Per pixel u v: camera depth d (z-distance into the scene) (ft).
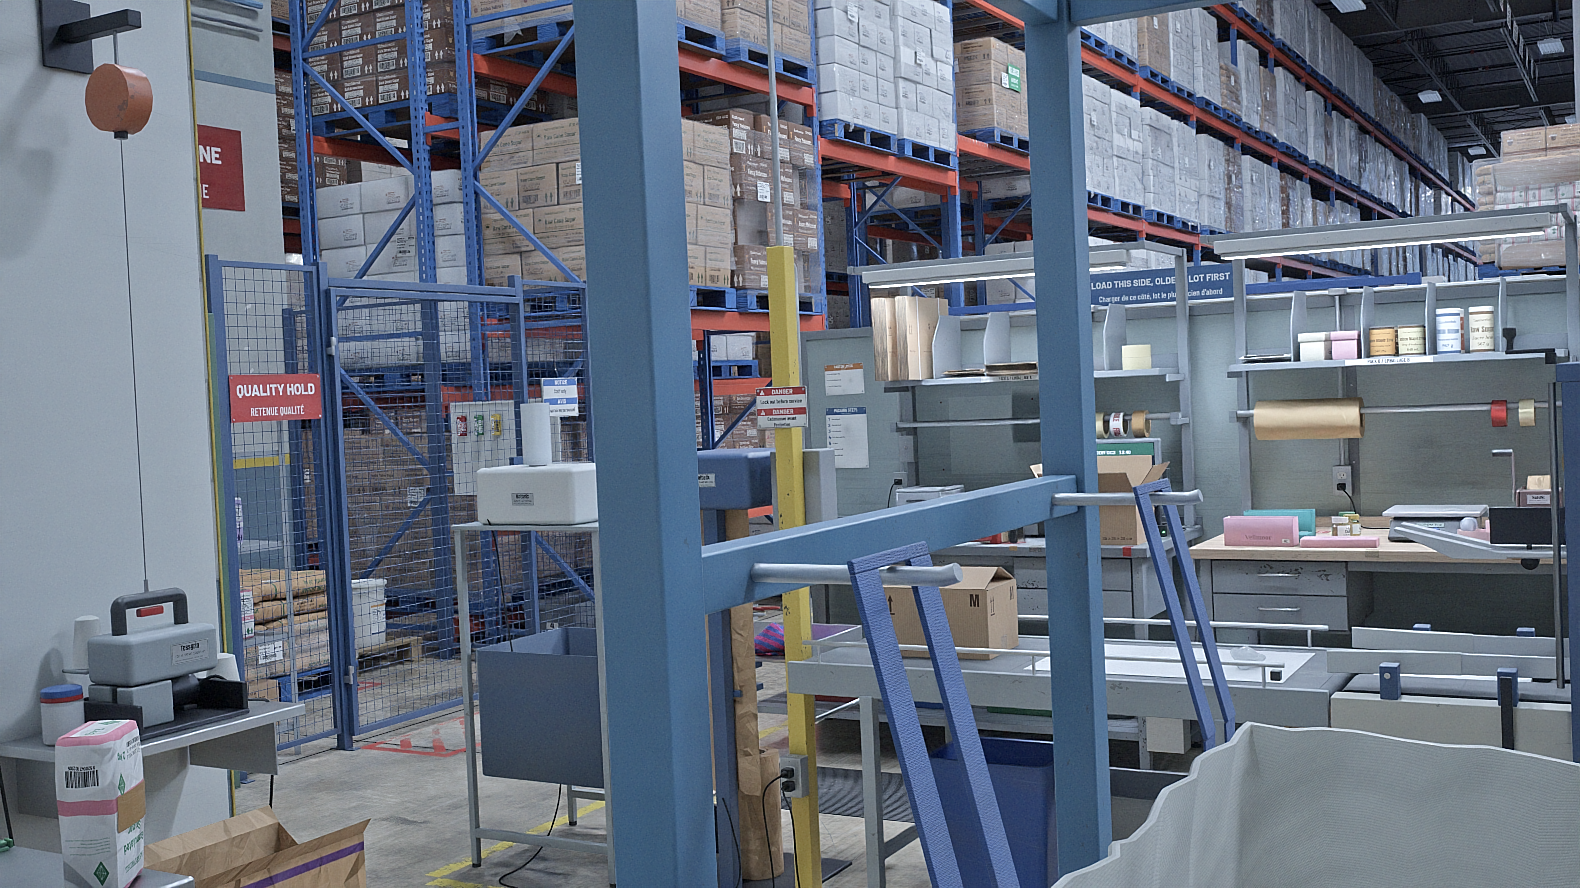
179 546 9.782
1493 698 11.529
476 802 16.594
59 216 9.101
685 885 3.890
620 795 3.930
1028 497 6.176
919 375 21.053
